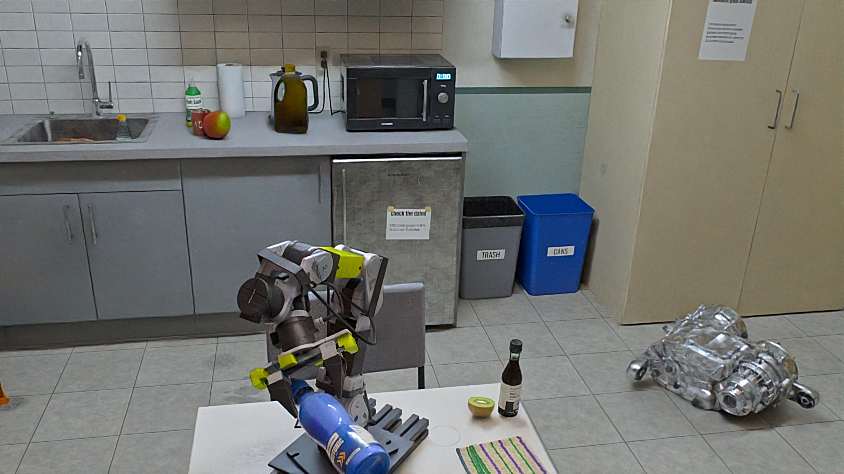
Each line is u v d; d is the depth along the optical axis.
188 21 3.295
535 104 3.752
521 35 3.449
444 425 1.607
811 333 3.540
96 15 3.218
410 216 3.188
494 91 3.686
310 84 3.500
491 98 3.698
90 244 3.022
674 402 2.984
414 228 3.213
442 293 3.364
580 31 3.648
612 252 3.612
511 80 3.680
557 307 3.710
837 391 3.090
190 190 3.011
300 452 1.424
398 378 3.084
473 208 3.841
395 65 3.152
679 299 3.546
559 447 2.702
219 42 3.353
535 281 3.776
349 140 3.076
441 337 3.404
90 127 3.283
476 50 3.590
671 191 3.307
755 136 3.277
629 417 2.882
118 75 3.329
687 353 2.901
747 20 3.058
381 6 3.421
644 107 3.230
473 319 3.570
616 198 3.542
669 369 2.979
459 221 3.284
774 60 3.151
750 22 3.064
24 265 3.006
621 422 2.851
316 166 3.068
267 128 3.216
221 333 3.354
